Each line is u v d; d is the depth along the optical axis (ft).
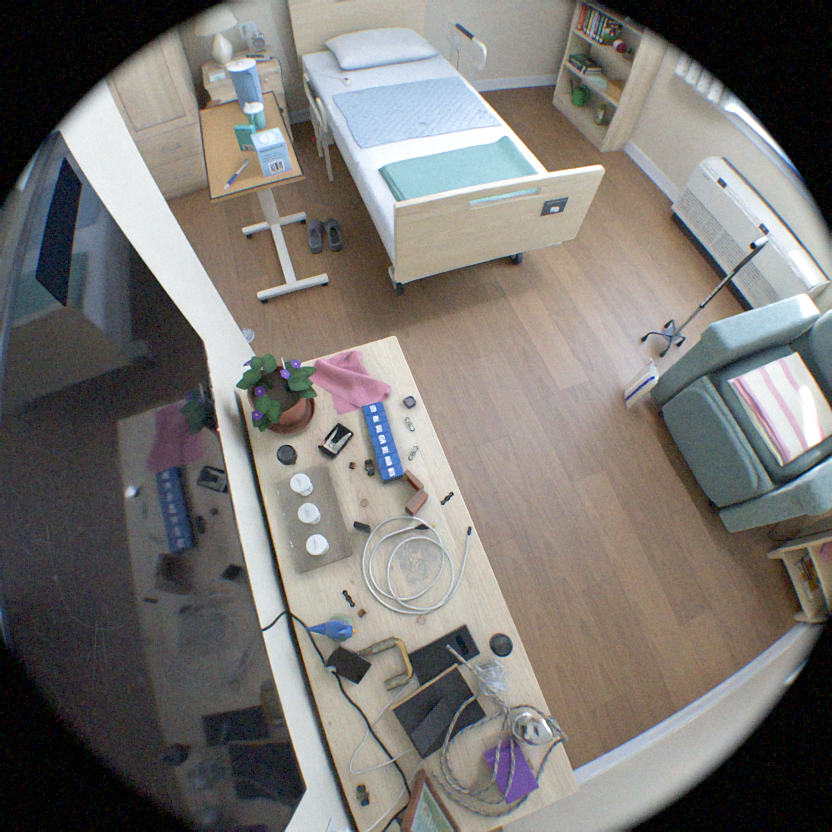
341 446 3.392
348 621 2.876
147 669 0.891
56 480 0.810
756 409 4.820
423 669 2.761
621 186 8.888
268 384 3.169
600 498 6.009
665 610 5.374
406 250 5.353
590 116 9.616
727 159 7.036
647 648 5.179
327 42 7.596
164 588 1.109
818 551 4.751
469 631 2.867
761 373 4.992
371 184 5.961
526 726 2.402
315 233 7.985
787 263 6.185
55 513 0.775
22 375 0.782
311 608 2.935
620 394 6.707
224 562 1.615
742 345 4.718
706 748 3.725
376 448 3.337
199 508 1.553
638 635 5.249
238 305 7.304
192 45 7.101
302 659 2.978
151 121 6.842
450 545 3.130
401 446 3.441
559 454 6.274
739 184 6.806
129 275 1.513
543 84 10.692
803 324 4.974
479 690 2.734
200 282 3.607
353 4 7.228
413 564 3.071
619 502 5.987
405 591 2.994
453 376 6.786
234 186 4.847
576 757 4.654
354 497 3.264
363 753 2.561
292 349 6.945
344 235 8.018
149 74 6.012
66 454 0.871
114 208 2.054
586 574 5.578
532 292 7.519
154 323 1.652
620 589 5.495
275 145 4.590
